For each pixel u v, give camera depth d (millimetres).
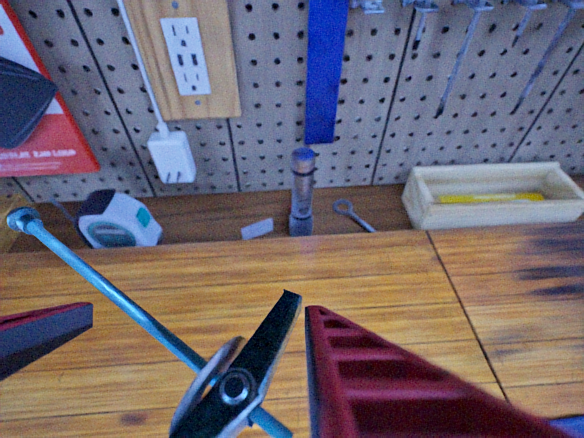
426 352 298
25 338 74
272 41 327
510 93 389
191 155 412
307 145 427
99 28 308
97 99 360
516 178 457
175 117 373
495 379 283
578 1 293
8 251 428
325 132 400
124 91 355
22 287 350
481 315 323
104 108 368
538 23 356
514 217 415
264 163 443
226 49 321
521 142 447
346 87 369
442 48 344
